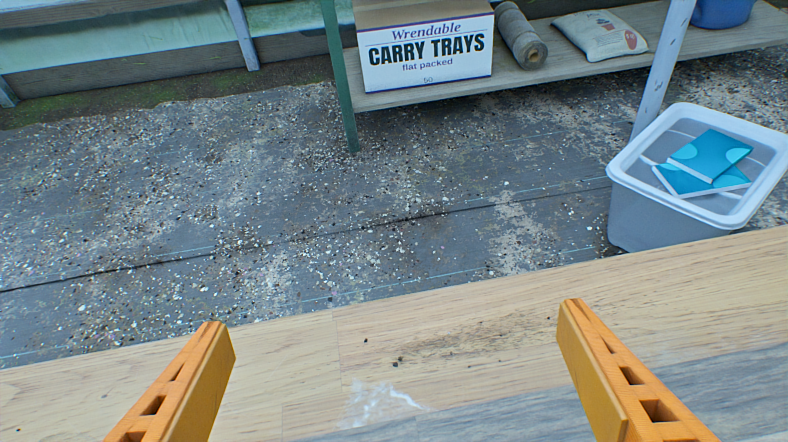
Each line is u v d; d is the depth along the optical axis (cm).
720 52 199.5
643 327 36.0
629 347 35.0
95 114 239.1
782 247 40.1
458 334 36.7
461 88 192.6
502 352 35.4
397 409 33.1
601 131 199.7
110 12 230.2
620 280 39.0
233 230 175.8
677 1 134.7
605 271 39.7
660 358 34.2
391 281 154.6
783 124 193.8
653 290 38.1
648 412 8.7
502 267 155.1
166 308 154.0
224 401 34.4
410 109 221.5
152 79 257.8
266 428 32.9
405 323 37.7
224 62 257.7
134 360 37.3
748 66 224.8
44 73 246.2
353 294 152.2
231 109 233.1
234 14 234.3
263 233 173.6
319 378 35.1
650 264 39.9
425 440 31.2
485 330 36.8
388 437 31.5
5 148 224.3
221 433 32.9
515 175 184.9
